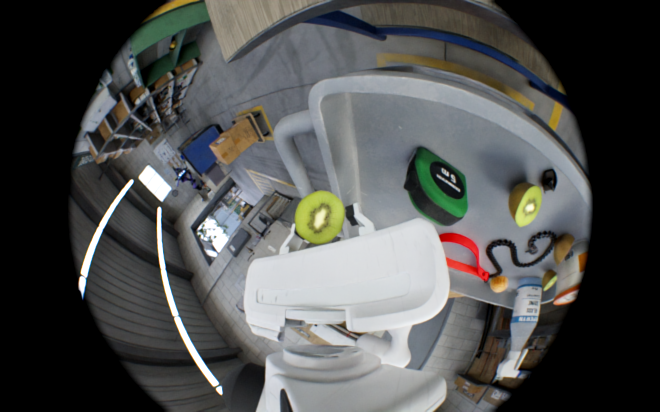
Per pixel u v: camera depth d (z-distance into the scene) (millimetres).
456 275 292
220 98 1391
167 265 1949
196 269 2752
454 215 110
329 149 161
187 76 999
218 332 1771
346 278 99
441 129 115
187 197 4597
